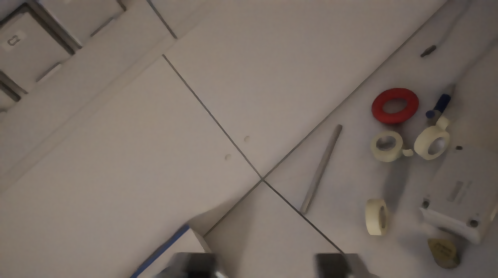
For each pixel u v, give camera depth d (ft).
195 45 2.043
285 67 2.408
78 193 2.047
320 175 2.472
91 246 2.217
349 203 2.289
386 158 2.316
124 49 1.271
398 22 2.759
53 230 2.059
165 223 2.422
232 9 2.069
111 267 2.348
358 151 2.483
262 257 2.337
